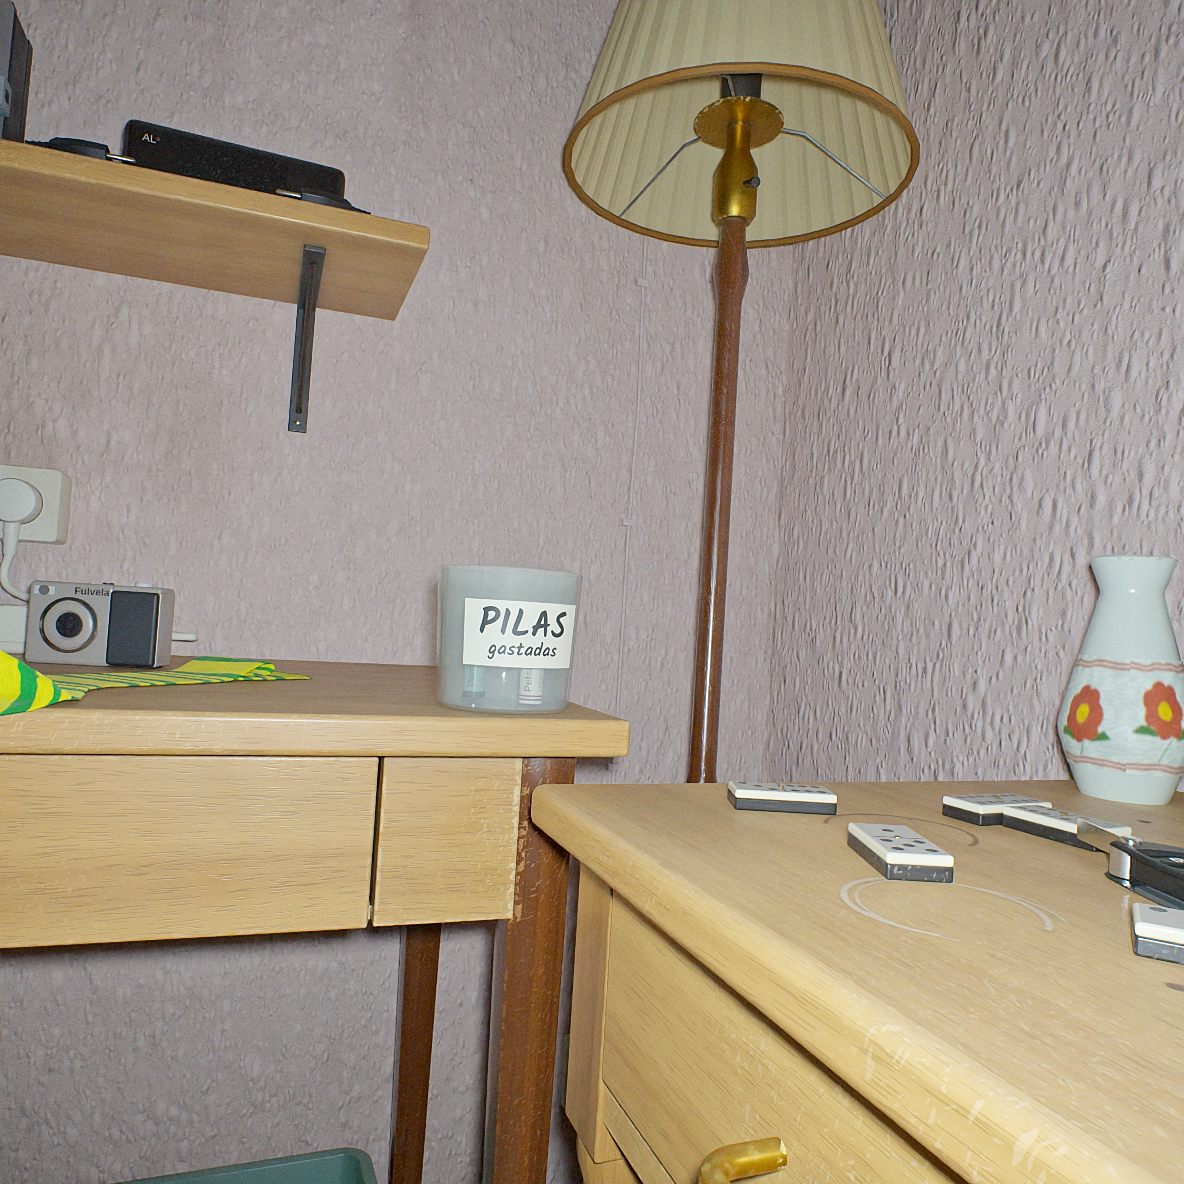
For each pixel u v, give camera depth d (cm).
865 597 93.3
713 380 85.0
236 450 88.6
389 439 93.9
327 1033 91.1
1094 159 69.9
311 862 48.6
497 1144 53.0
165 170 72.0
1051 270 73.3
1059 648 70.0
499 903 53.0
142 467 85.6
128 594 66.4
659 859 33.3
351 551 92.4
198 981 86.9
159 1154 85.4
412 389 94.8
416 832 51.4
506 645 51.2
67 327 83.5
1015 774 73.2
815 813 43.2
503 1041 53.2
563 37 101.2
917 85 90.9
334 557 91.8
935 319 86.1
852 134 92.9
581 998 44.1
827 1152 25.1
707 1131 31.5
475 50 97.6
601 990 41.7
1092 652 53.9
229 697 51.5
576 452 101.3
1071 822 39.9
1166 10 64.8
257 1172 85.1
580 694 101.1
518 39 99.3
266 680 63.9
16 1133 81.3
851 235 100.0
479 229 97.6
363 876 49.5
